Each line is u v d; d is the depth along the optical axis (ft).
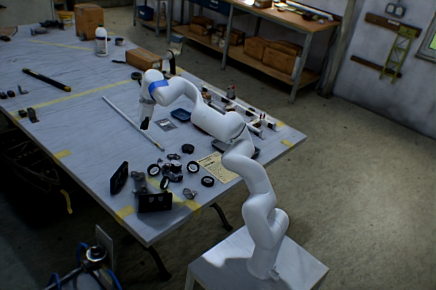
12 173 7.981
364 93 14.229
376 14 12.952
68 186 7.901
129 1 21.288
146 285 6.757
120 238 7.549
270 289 4.779
